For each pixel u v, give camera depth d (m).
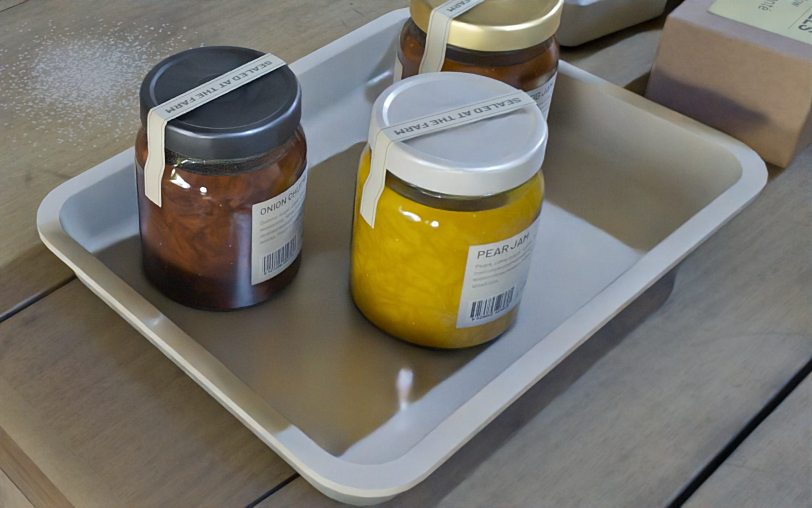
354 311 0.494
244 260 0.474
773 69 0.553
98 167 0.527
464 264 0.441
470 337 0.468
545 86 0.524
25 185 0.573
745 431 0.456
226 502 0.421
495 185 0.423
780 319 0.493
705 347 0.480
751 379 0.467
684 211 0.544
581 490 0.425
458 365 0.469
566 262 0.517
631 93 0.568
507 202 0.436
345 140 0.594
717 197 0.505
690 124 0.547
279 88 0.463
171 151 0.467
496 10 0.510
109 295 0.459
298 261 0.505
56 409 0.457
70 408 0.457
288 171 0.460
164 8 0.714
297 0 0.720
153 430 0.448
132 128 0.611
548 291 0.502
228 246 0.468
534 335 0.482
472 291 0.450
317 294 0.502
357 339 0.480
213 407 0.456
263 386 0.460
